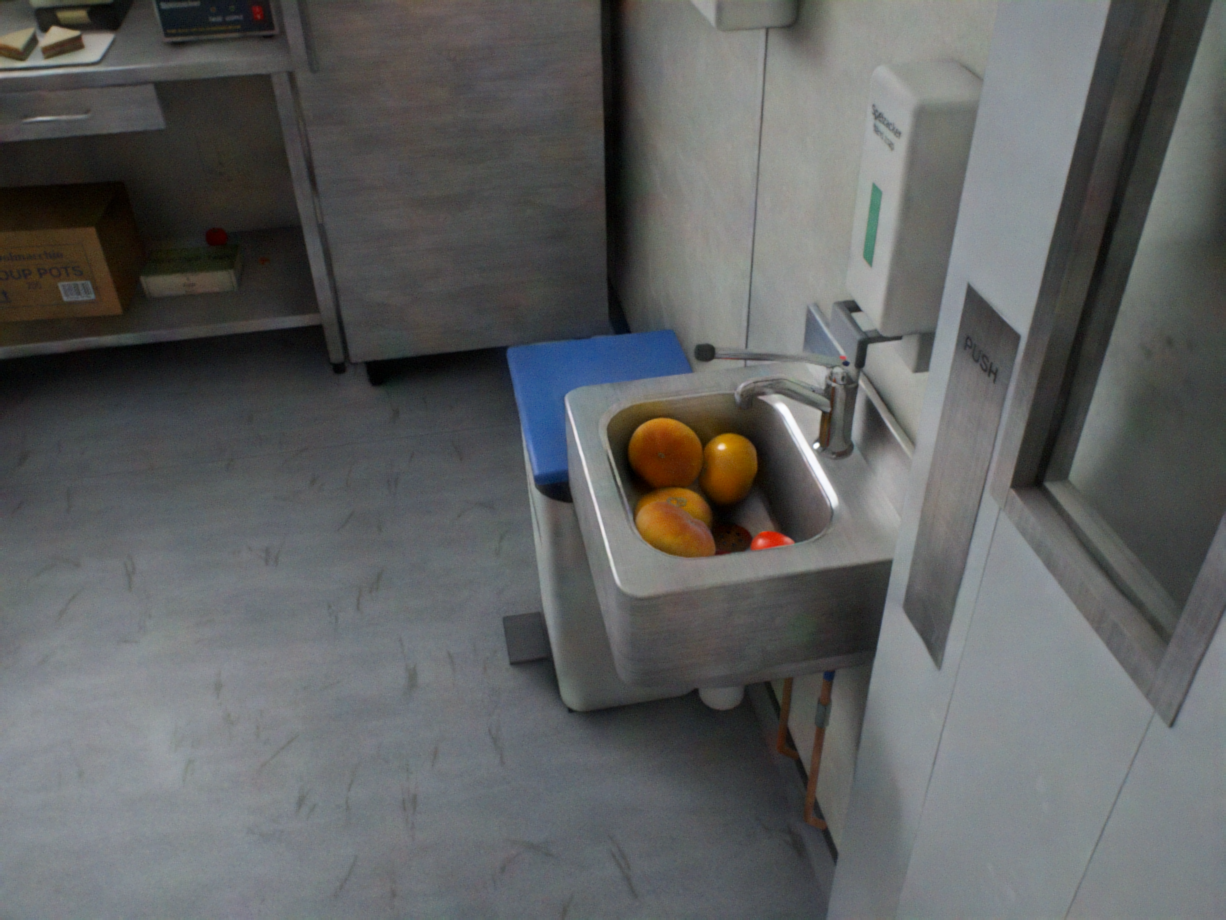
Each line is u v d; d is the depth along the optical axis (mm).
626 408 1485
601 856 1903
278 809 1988
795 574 1220
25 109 2520
